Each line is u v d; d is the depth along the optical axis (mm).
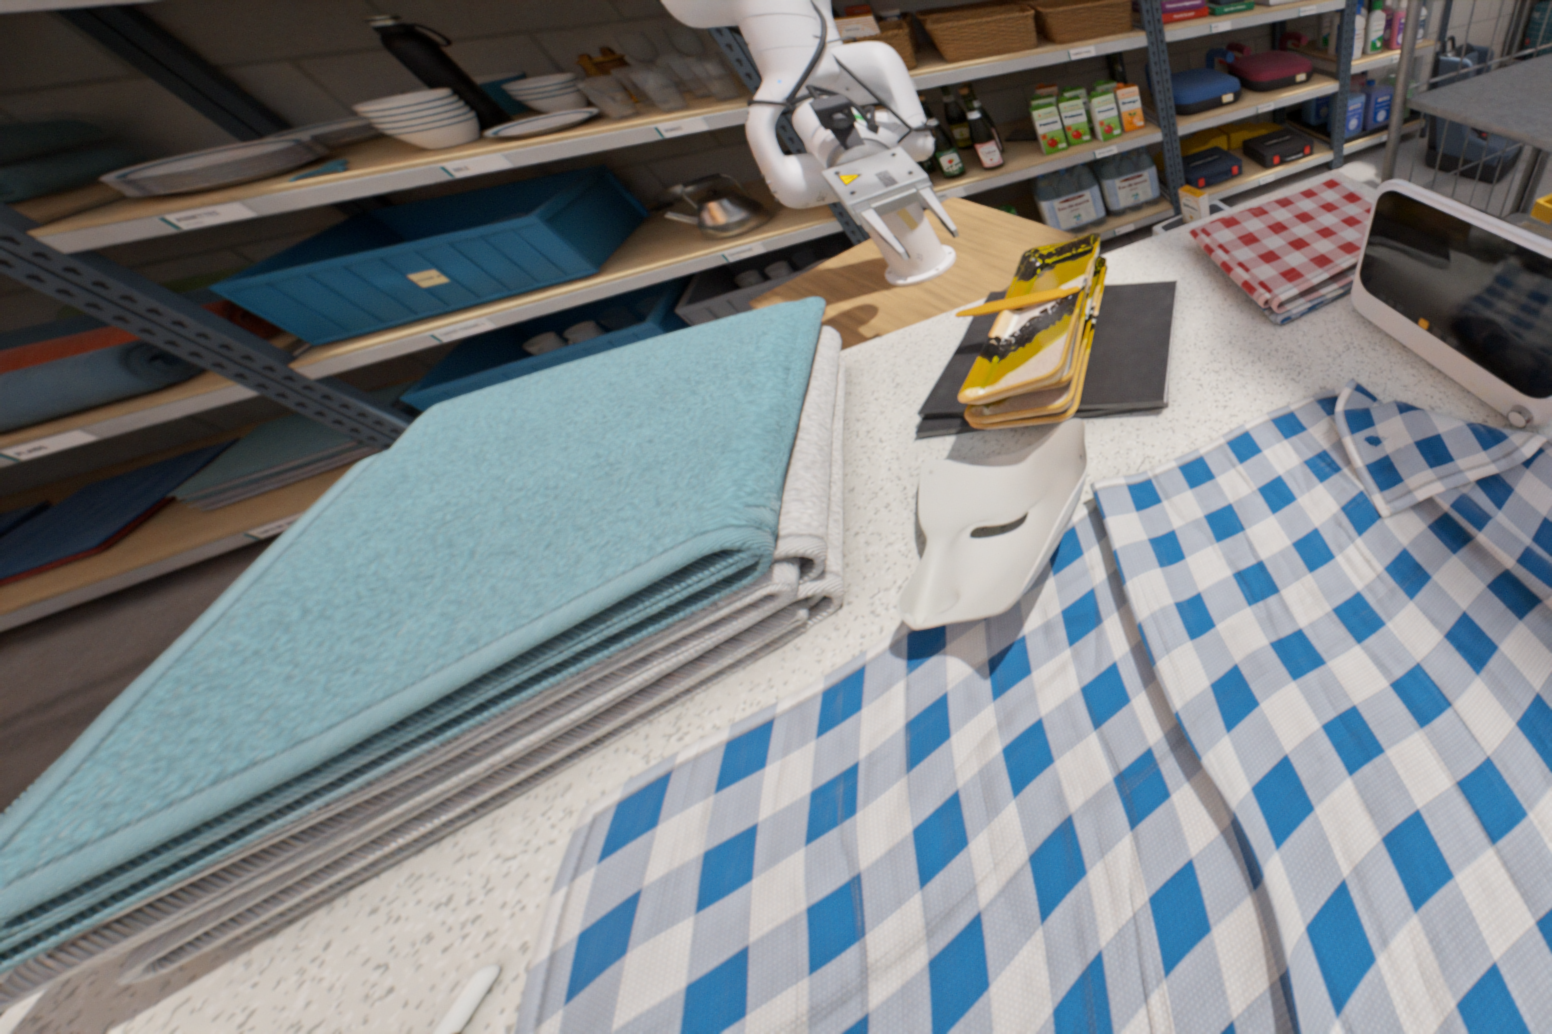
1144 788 241
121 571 1135
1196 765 245
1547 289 338
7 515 1238
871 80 739
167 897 200
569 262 1309
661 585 242
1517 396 384
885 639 299
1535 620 285
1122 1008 192
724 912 218
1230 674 273
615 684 252
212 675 216
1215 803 234
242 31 1198
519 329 1589
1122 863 222
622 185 1553
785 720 271
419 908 225
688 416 315
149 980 214
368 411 1215
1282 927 198
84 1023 206
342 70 1295
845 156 573
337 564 250
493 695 219
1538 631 281
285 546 278
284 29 1225
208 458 1359
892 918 214
